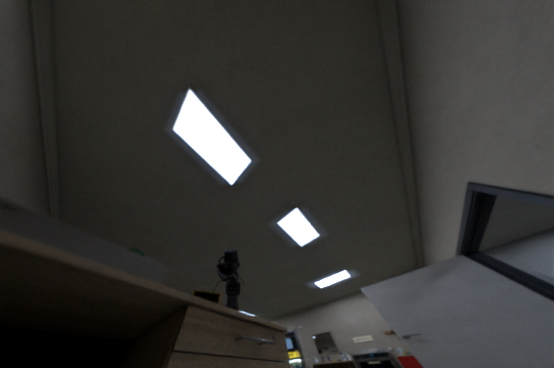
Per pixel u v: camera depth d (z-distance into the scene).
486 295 1.471
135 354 0.521
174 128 1.241
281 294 3.708
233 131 1.279
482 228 1.437
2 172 1.165
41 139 1.251
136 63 0.998
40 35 0.896
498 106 0.780
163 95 1.112
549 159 0.760
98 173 1.512
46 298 0.345
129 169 1.489
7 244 0.213
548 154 0.752
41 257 0.235
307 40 0.943
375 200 1.800
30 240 0.232
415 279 1.920
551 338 1.156
